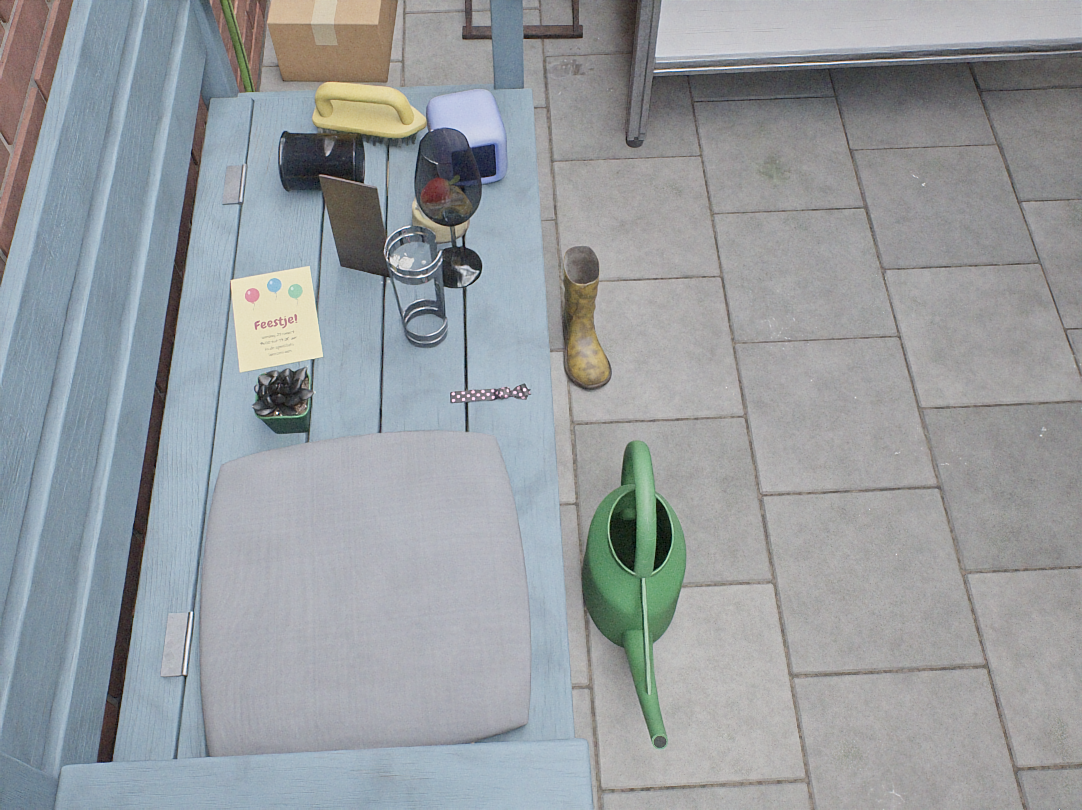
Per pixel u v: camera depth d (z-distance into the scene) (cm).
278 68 221.3
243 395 130.0
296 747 105.5
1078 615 161.7
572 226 199.9
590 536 151.9
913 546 167.3
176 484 123.9
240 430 127.5
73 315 100.7
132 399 112.6
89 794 87.3
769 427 178.1
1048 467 174.5
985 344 186.6
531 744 89.4
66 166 98.2
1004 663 157.9
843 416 179.2
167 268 126.1
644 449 144.4
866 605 162.4
